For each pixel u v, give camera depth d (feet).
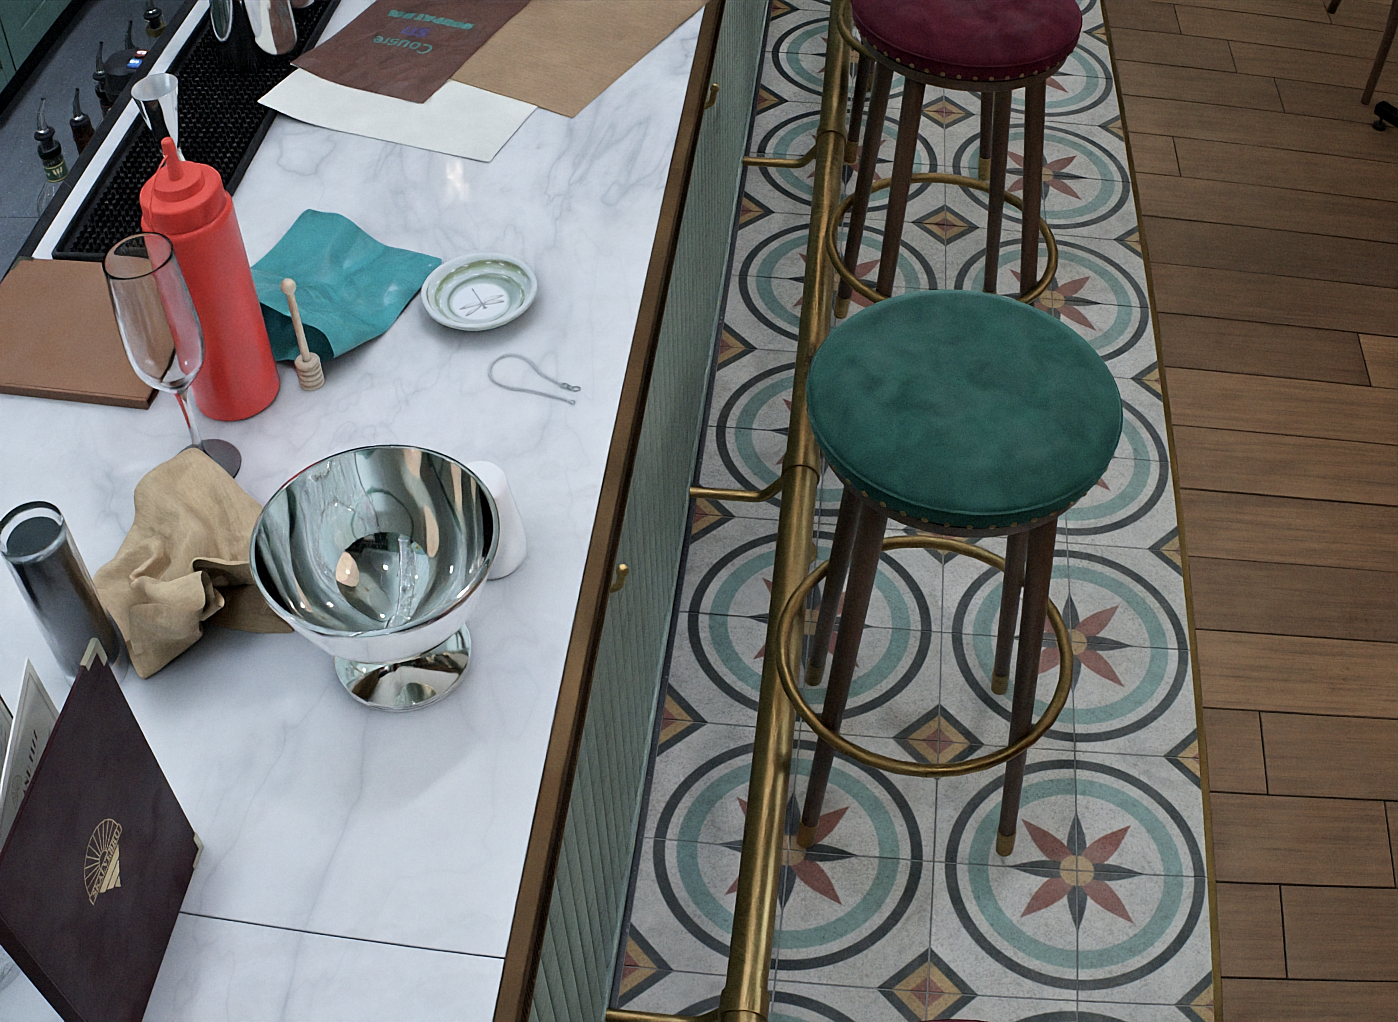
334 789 3.325
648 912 6.878
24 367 4.193
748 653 7.805
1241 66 11.308
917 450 5.257
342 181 4.755
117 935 2.832
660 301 4.403
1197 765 7.281
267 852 3.222
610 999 6.599
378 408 4.087
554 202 4.644
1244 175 10.365
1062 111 10.860
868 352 5.572
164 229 3.596
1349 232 9.953
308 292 4.277
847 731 7.486
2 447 4.038
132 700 3.485
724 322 9.410
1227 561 8.105
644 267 4.432
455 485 3.406
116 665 3.479
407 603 3.499
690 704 7.613
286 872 3.191
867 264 9.742
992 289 9.290
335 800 3.307
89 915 2.709
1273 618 7.845
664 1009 6.564
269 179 4.781
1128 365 9.106
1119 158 10.482
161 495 3.712
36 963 2.511
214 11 5.024
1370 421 8.774
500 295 4.327
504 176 4.739
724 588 8.078
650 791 7.302
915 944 6.731
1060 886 6.890
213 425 4.065
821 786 6.733
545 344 4.230
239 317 3.845
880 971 6.651
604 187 4.686
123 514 3.865
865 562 5.729
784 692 6.795
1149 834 7.044
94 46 11.913
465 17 5.350
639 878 6.992
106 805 2.760
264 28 5.054
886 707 7.570
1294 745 7.330
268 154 4.872
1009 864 6.977
